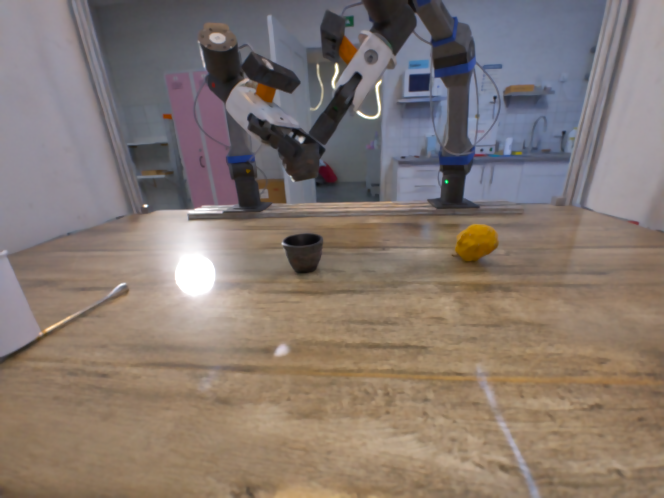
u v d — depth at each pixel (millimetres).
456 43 567
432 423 216
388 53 391
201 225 803
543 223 696
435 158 2495
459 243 487
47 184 734
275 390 251
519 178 2460
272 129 435
